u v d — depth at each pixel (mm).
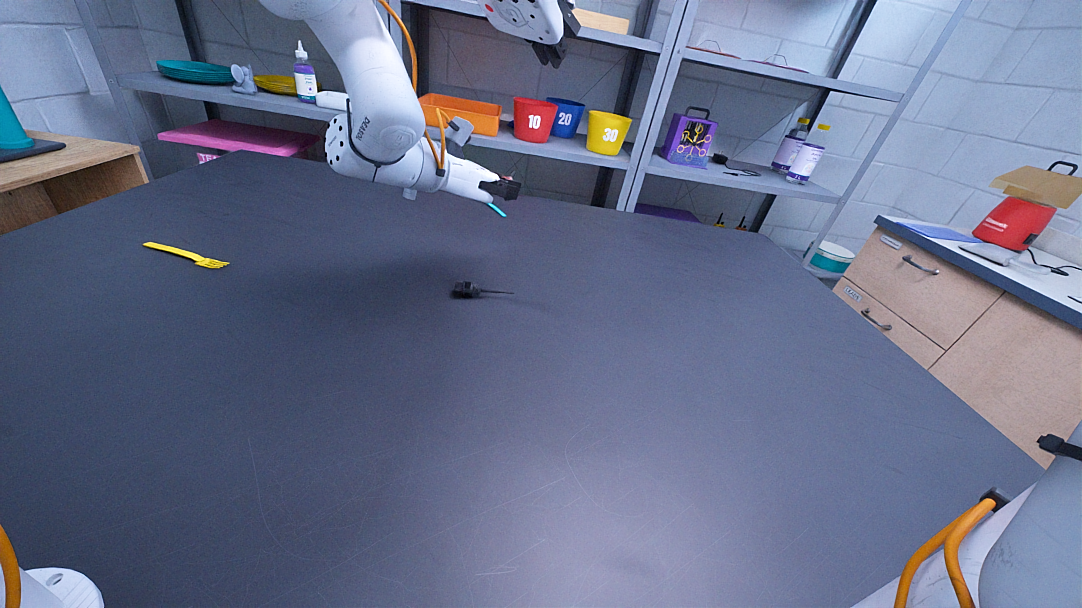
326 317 609
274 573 330
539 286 794
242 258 703
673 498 450
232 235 761
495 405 520
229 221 803
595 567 376
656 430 531
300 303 626
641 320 752
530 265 863
